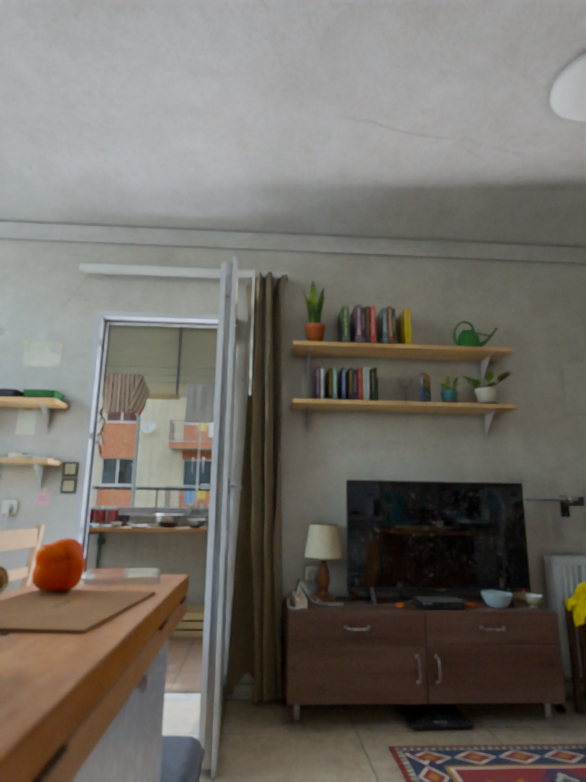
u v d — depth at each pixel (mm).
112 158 2549
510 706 2649
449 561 2735
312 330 2995
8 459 2697
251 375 2834
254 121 2291
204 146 2454
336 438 3031
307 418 3037
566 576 2812
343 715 2503
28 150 2500
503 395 3153
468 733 2321
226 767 1987
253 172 2639
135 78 2069
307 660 2400
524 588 2729
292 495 2944
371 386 2967
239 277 3161
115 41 1906
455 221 3060
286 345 3137
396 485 2805
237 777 1914
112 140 2423
